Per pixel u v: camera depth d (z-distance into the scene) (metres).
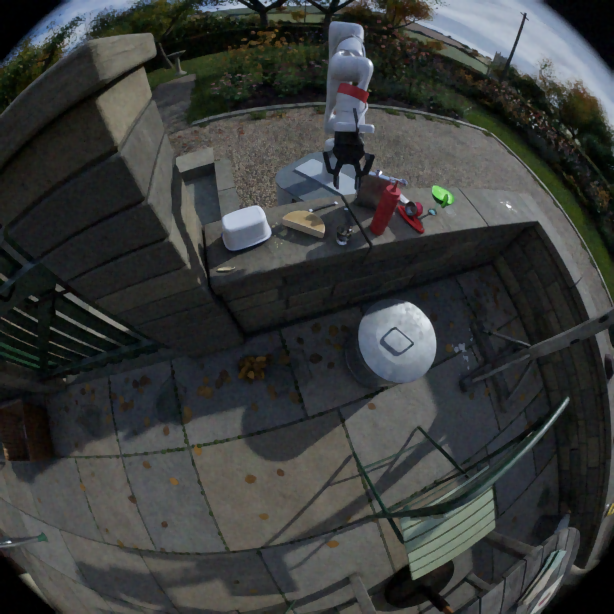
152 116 0.306
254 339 1.132
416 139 1.945
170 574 0.559
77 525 0.542
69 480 0.682
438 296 1.277
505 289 1.345
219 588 0.566
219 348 1.059
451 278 1.339
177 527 0.717
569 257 0.829
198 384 1.028
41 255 0.254
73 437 0.811
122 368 1.023
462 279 1.342
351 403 1.033
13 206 0.140
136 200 0.282
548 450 0.852
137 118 0.254
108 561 0.480
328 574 0.656
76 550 0.420
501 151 2.359
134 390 0.983
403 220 0.753
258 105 2.081
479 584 0.396
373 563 0.680
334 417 1.003
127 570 0.490
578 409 0.720
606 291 1.423
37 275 0.297
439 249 0.944
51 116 0.087
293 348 1.124
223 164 1.533
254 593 0.574
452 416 1.003
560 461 0.779
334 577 0.646
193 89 2.599
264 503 0.824
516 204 0.931
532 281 1.096
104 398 0.942
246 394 1.026
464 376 1.089
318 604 0.549
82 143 0.158
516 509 0.710
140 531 0.661
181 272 0.485
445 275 1.346
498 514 0.720
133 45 0.121
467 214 0.811
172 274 0.479
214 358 1.084
